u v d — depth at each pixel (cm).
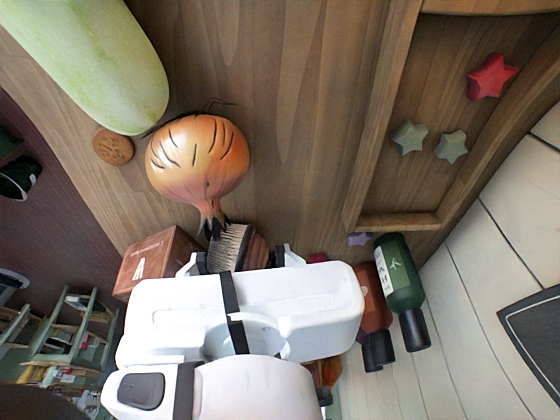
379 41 14.8
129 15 11.1
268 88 17.6
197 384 11.8
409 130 18.2
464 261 28.6
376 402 49.8
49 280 226.5
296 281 21.5
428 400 32.5
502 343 21.9
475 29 13.5
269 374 12.4
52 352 333.8
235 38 14.7
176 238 27.9
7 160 113.7
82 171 22.0
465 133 19.5
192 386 11.6
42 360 184.2
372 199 25.8
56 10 8.9
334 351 19.1
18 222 153.4
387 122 17.0
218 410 10.5
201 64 15.9
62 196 136.4
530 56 14.7
